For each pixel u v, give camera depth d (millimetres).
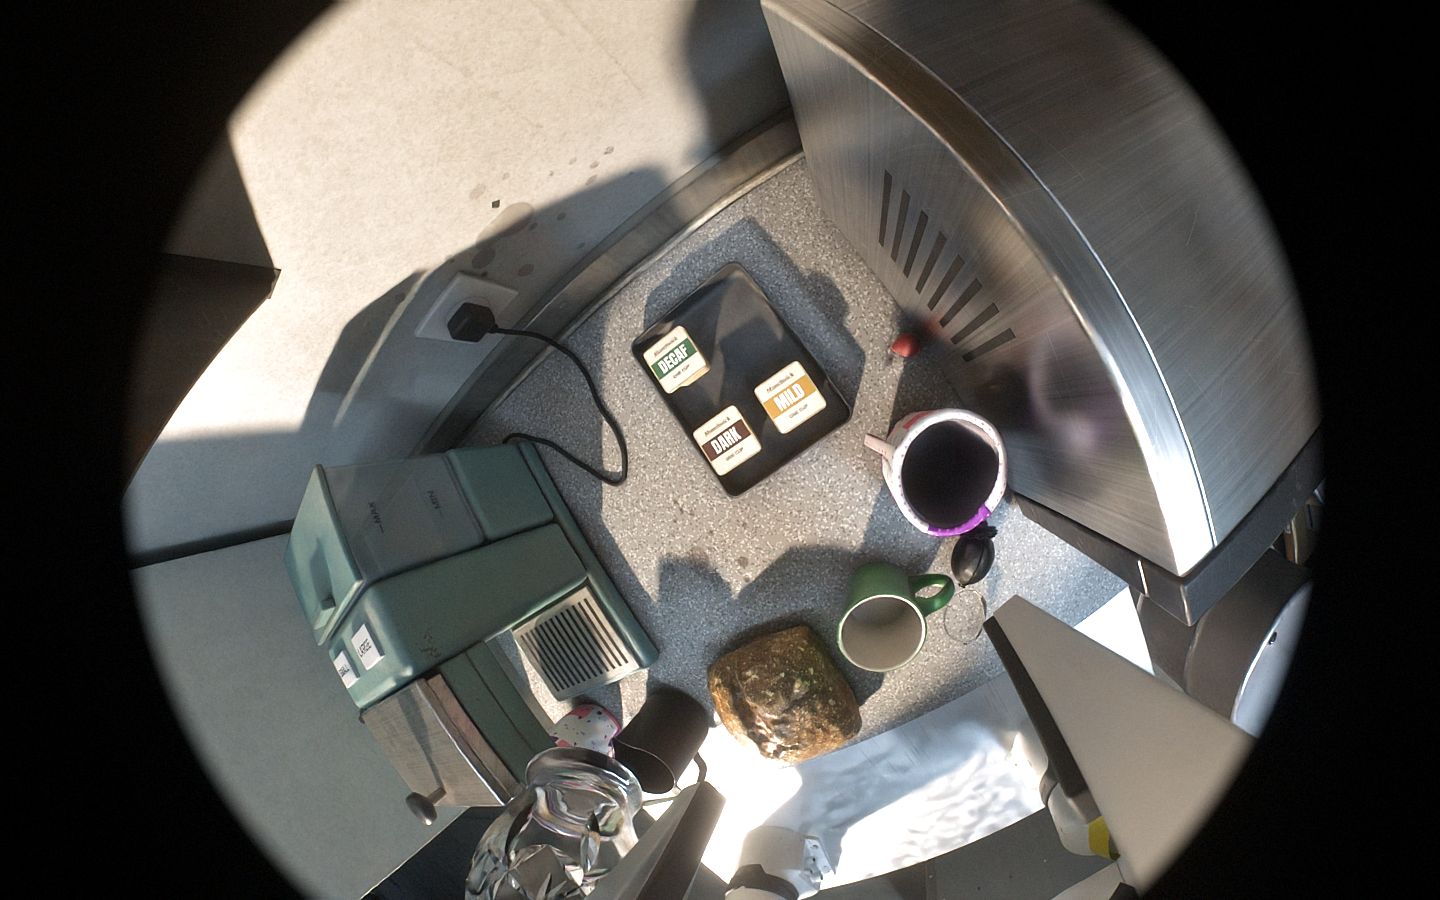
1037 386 202
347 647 282
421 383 432
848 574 449
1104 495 176
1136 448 127
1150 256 109
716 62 259
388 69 127
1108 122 103
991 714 496
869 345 420
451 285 330
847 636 390
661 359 432
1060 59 103
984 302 207
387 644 251
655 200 399
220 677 224
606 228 407
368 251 235
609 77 230
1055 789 341
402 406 440
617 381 501
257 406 250
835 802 578
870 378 424
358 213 201
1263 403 93
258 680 268
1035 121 116
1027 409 235
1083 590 371
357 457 449
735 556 483
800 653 418
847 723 409
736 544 481
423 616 283
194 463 213
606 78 230
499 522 415
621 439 503
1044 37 102
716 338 460
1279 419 90
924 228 215
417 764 274
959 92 124
